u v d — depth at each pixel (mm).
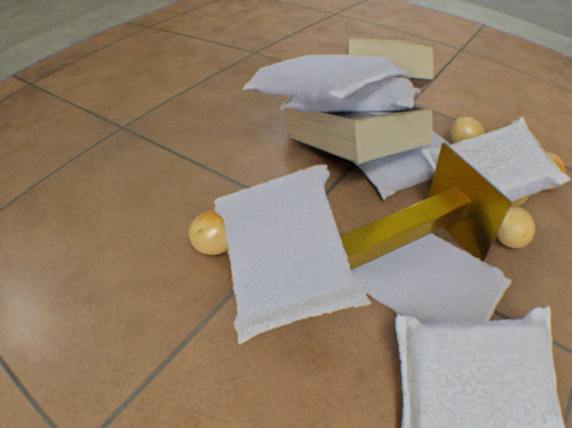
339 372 341
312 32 878
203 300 392
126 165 538
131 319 375
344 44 831
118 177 521
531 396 285
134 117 624
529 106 677
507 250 436
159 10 1022
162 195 496
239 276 346
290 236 348
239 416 314
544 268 417
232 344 360
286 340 363
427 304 356
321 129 483
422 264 383
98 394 322
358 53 480
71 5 1146
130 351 352
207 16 966
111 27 938
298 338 365
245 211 375
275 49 805
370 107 431
